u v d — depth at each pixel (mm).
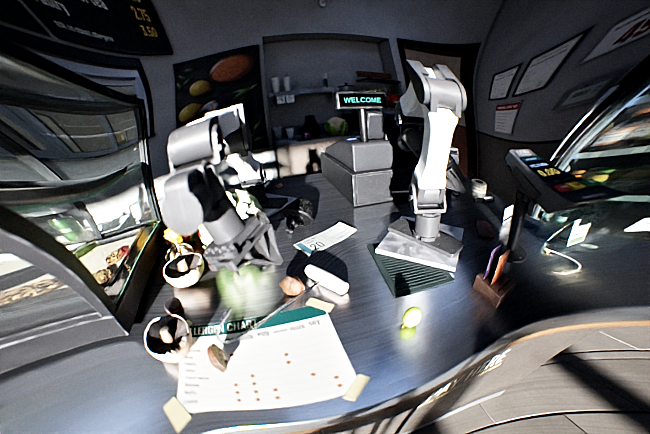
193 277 501
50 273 266
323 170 1125
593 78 1694
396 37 2029
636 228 404
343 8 1802
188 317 437
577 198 320
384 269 521
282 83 2408
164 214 265
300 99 2541
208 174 330
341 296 470
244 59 1904
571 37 1779
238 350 367
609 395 889
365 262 555
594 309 322
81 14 1523
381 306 433
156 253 626
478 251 525
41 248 251
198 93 1962
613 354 1014
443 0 1959
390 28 1969
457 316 371
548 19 1877
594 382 916
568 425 803
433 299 424
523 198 406
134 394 267
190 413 242
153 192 656
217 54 1787
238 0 1618
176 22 1599
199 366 327
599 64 1683
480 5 2067
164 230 722
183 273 518
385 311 421
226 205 352
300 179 1143
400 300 439
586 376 929
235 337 387
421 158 493
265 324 420
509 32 2065
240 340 388
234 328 413
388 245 579
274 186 1093
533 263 428
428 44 2102
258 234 393
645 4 1608
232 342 379
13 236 239
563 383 898
